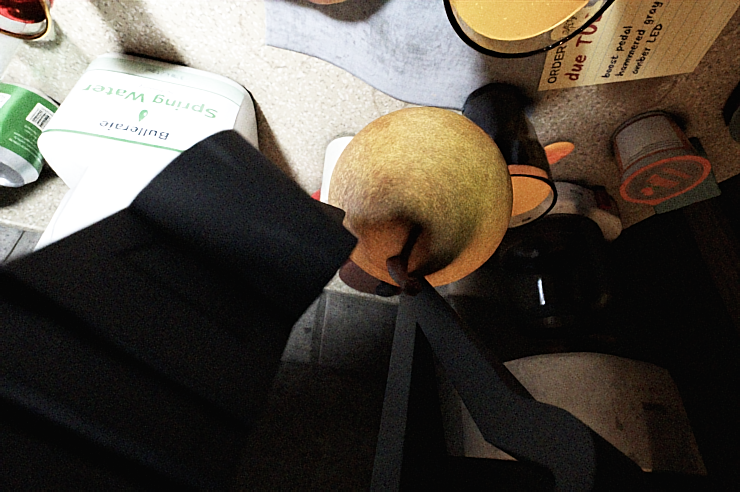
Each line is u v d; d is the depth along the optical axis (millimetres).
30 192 474
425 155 107
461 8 178
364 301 615
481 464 387
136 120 291
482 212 114
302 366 535
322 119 384
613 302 967
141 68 318
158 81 315
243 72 339
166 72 322
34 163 357
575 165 420
